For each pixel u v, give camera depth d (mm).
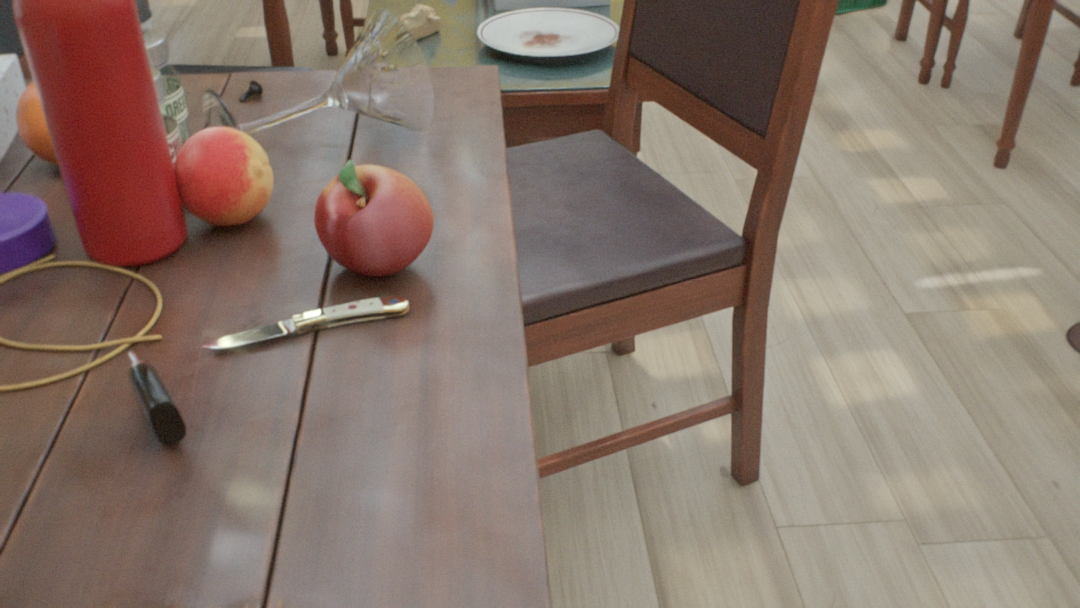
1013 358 1923
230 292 715
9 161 888
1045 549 1531
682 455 1704
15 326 681
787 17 1266
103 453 578
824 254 2237
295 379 633
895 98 2955
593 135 1649
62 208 817
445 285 721
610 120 1662
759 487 1641
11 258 731
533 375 1885
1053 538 1549
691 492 1632
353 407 610
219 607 488
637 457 1701
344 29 3029
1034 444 1724
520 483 556
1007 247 2259
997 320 2026
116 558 513
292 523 532
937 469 1674
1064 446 1719
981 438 1737
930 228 2330
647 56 1551
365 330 676
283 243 770
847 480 1654
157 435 567
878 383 1862
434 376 635
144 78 690
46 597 493
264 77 1048
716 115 1430
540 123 1882
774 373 1887
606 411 1799
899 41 3348
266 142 918
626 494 1629
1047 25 2369
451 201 825
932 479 1655
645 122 2823
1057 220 2358
